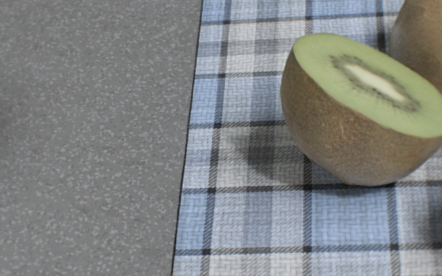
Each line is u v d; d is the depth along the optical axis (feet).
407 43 1.409
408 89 1.302
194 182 1.361
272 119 1.424
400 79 1.315
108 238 1.320
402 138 1.217
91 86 1.517
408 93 1.292
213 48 1.536
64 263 1.301
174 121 1.450
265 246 1.278
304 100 1.247
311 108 1.238
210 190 1.349
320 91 1.225
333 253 1.260
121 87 1.508
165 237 1.312
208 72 1.502
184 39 1.566
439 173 1.328
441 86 1.391
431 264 1.234
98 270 1.288
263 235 1.290
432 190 1.310
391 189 1.319
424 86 1.328
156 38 1.574
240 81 1.482
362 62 1.312
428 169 1.335
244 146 1.396
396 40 1.434
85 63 1.552
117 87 1.509
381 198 1.310
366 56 1.332
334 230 1.284
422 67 1.399
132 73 1.526
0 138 1.463
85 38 1.591
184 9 1.614
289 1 1.591
